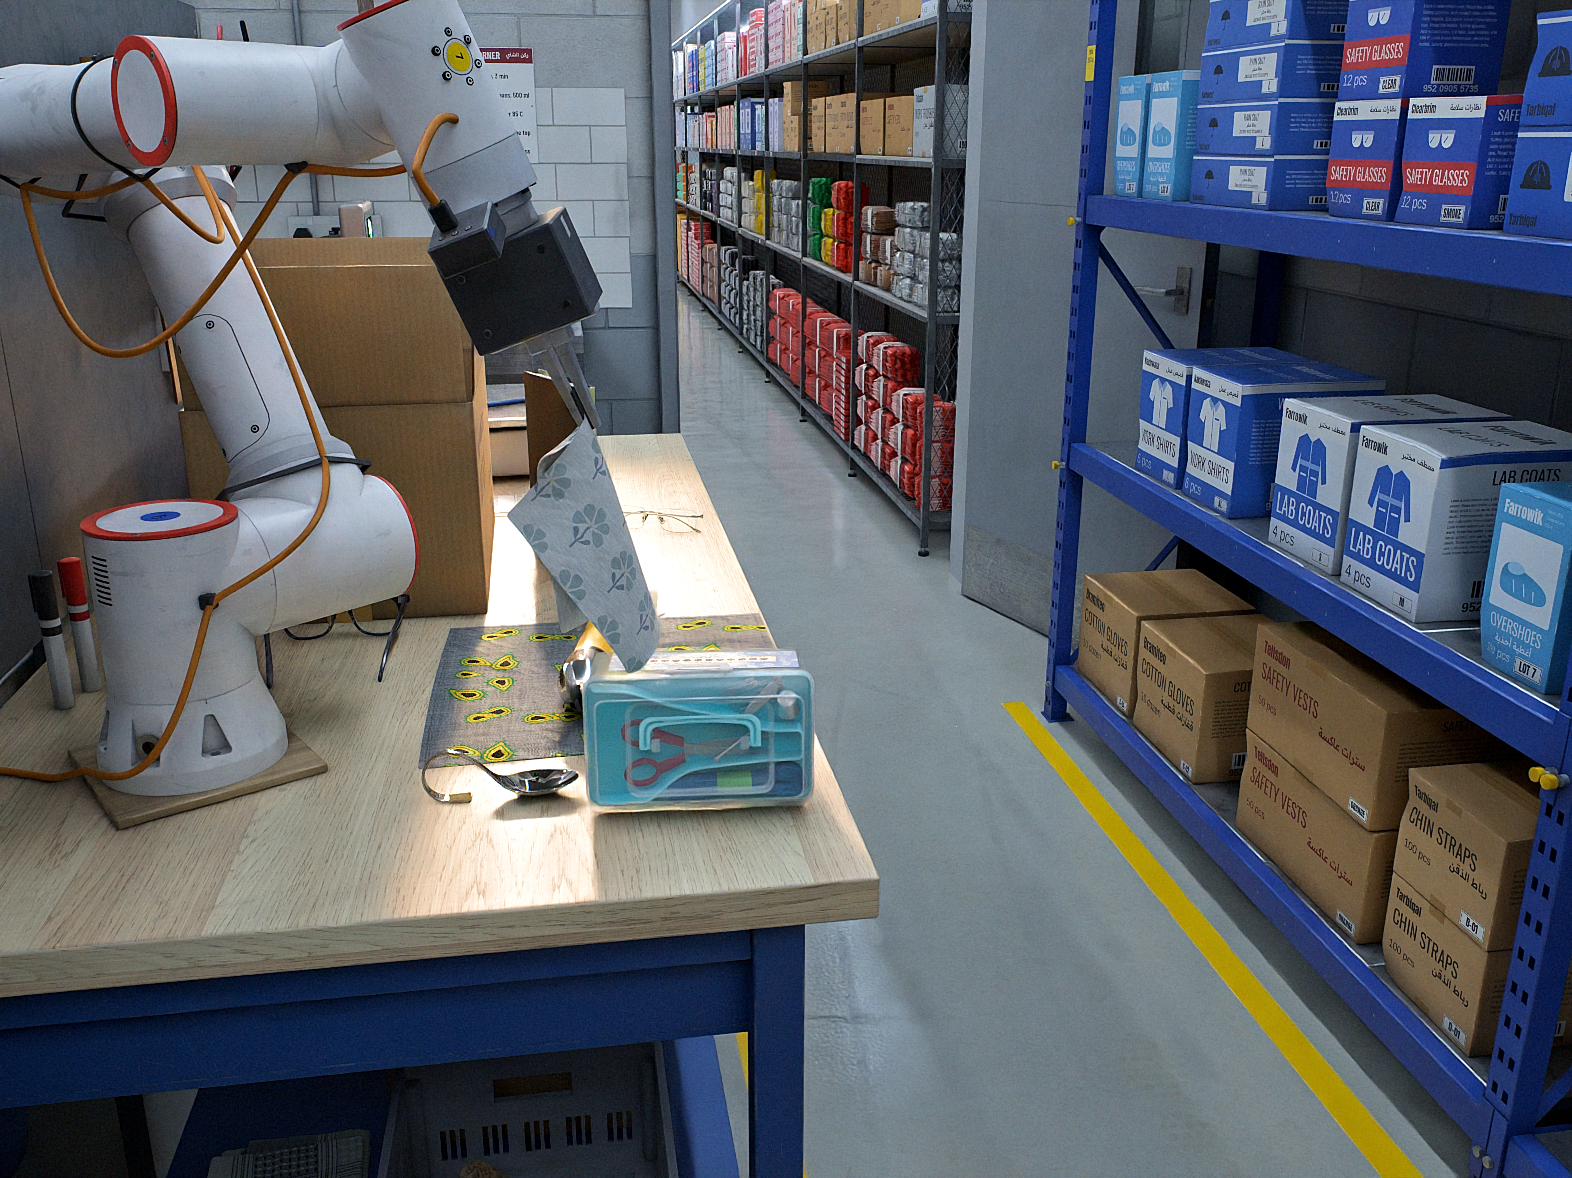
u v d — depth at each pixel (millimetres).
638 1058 1576
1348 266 2875
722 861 1007
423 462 1464
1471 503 1907
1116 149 2886
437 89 874
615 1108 1592
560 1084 1642
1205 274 3162
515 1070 1554
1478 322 2477
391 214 3735
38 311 1426
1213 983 2300
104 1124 1964
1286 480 2285
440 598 1514
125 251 1724
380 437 1448
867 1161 1897
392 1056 1046
